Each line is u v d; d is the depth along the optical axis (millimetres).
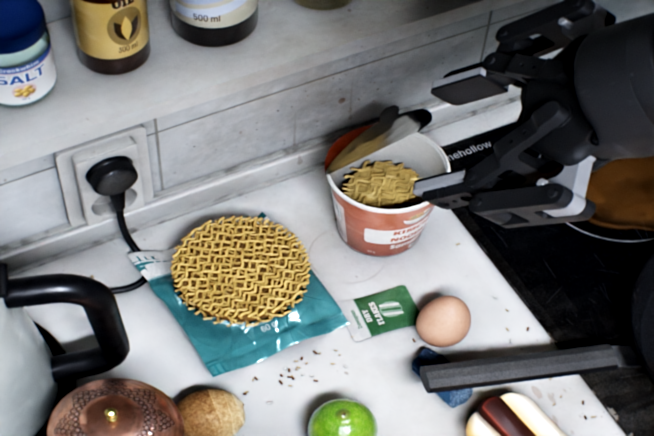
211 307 1209
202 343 1230
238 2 1162
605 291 1287
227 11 1165
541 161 765
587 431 1212
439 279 1295
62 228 1272
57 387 1178
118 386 1080
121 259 1295
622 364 1202
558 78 740
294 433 1203
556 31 780
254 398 1220
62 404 1079
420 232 1290
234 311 1209
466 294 1287
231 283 1227
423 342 1257
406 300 1277
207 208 1330
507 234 1319
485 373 1165
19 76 1125
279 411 1214
